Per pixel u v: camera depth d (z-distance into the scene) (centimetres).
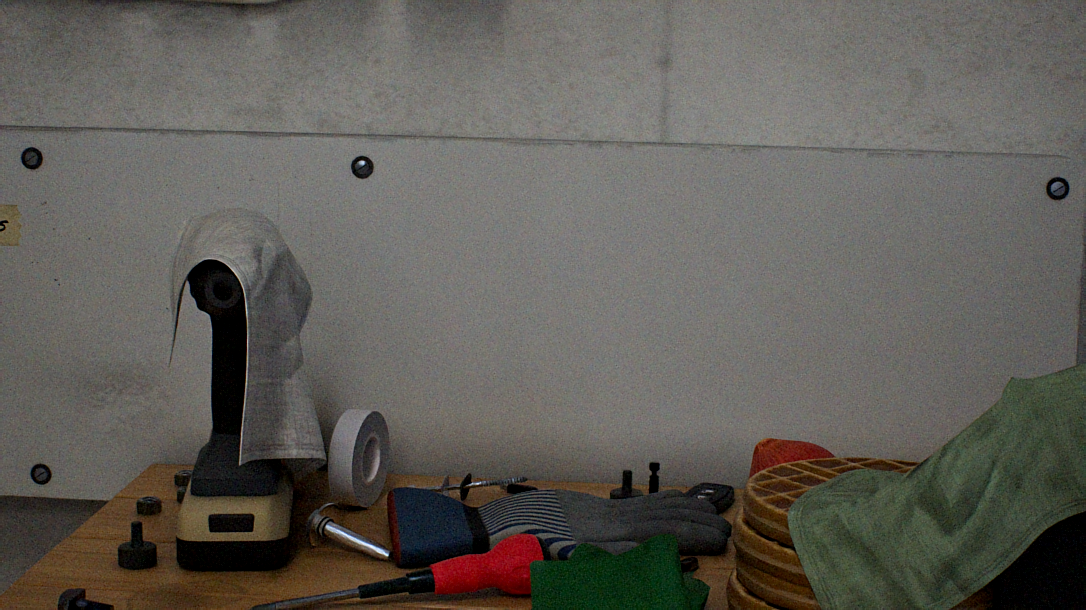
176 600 104.6
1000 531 95.5
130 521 120.5
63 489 138.9
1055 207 128.9
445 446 135.8
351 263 133.8
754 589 102.3
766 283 131.6
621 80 138.3
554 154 131.2
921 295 130.8
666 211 131.3
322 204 133.2
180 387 136.6
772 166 130.1
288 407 110.5
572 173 131.3
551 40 138.2
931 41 135.9
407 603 105.3
